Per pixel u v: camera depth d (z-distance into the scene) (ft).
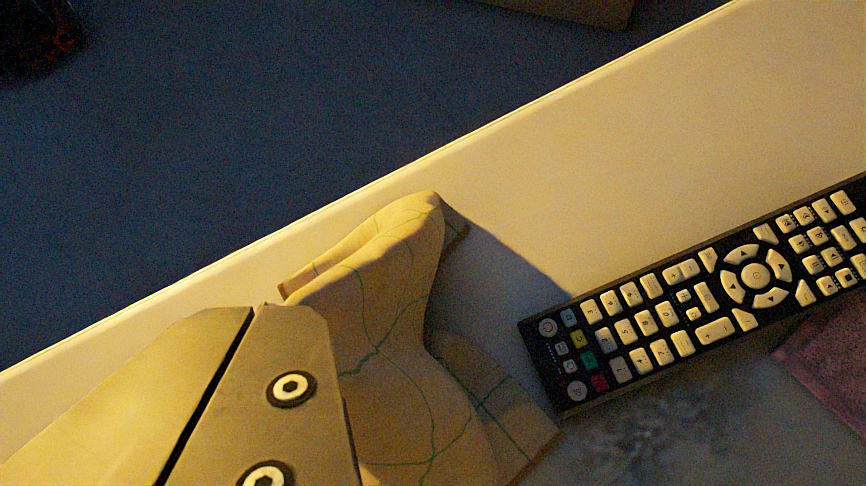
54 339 3.553
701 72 1.045
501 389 0.893
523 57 3.799
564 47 3.784
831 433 0.820
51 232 3.825
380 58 3.949
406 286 0.691
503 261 0.973
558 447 0.863
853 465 0.803
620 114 1.038
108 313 3.564
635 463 0.842
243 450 0.263
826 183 0.945
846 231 0.822
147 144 3.965
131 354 1.005
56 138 4.092
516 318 0.937
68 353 1.021
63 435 0.280
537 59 3.779
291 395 0.290
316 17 4.149
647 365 0.826
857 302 0.863
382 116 3.787
